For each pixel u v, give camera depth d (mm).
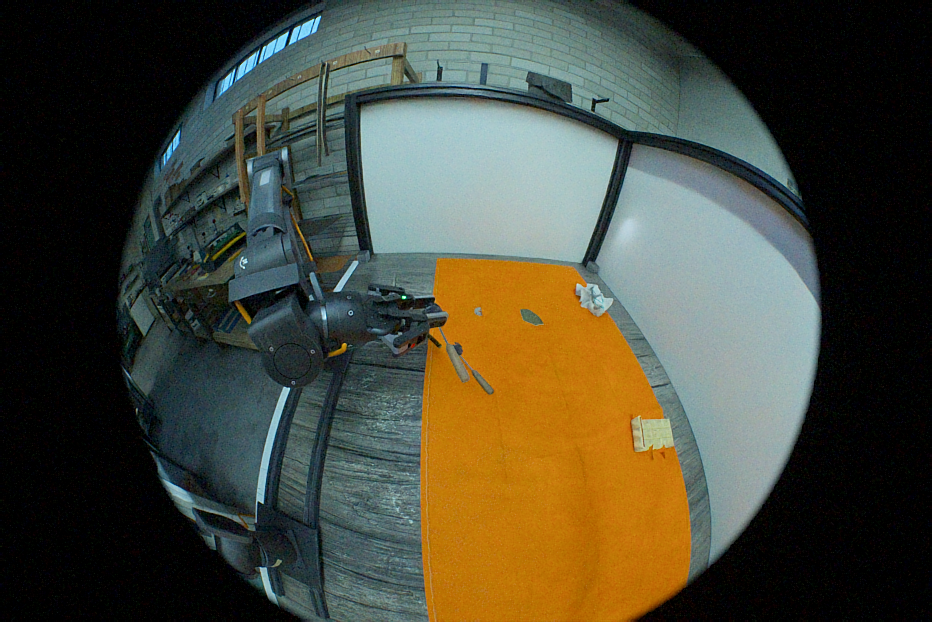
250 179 180
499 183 620
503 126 483
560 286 686
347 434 297
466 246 783
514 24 332
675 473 216
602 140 481
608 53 356
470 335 497
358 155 487
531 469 281
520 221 719
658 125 652
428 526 202
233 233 748
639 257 547
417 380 399
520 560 158
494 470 281
